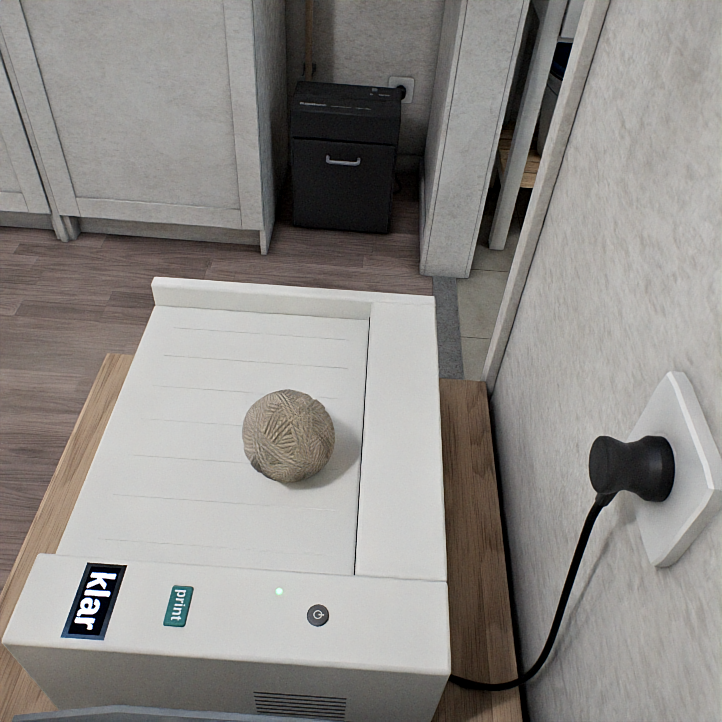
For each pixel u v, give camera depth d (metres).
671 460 0.362
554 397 0.617
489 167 1.751
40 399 1.601
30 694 0.582
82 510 0.561
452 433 0.809
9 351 1.703
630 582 0.426
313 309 0.737
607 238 0.513
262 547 0.545
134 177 1.854
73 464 0.748
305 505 0.574
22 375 1.650
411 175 2.411
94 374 1.666
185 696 0.518
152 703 0.535
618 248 0.489
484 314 1.907
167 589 0.488
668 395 0.373
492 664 0.622
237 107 1.688
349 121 1.868
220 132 1.746
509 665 0.622
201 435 0.621
